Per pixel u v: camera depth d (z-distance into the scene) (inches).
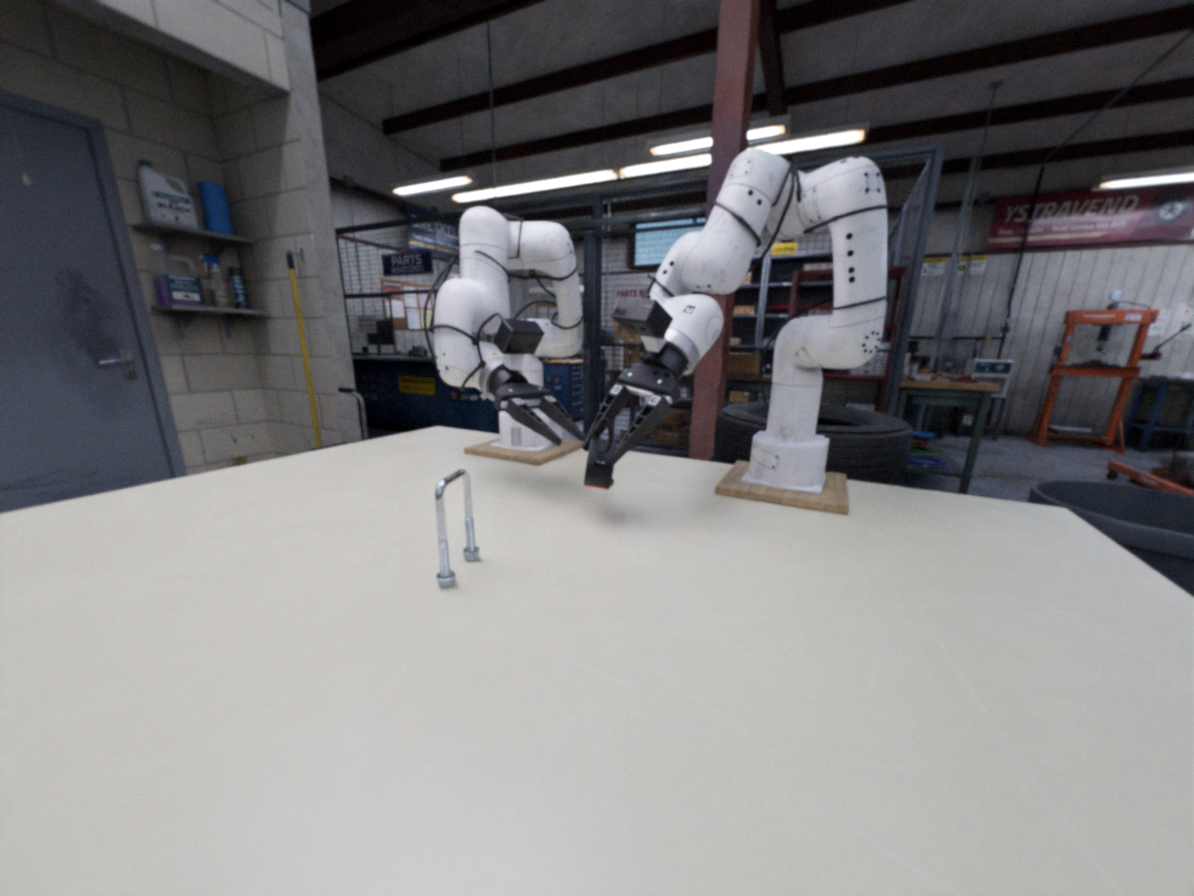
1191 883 8.65
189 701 12.53
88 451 87.09
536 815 9.68
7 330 76.66
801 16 148.79
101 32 81.64
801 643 15.43
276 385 109.66
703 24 158.46
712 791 10.27
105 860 8.71
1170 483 137.67
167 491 29.30
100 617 16.17
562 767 10.78
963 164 225.21
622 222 151.46
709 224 25.42
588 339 167.17
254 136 92.90
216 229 96.23
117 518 24.87
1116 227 210.05
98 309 85.81
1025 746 11.58
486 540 22.95
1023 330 232.68
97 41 81.35
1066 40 150.32
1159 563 47.63
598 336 168.07
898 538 24.07
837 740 11.66
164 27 69.18
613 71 178.04
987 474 168.81
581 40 168.88
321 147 91.68
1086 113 185.82
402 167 253.85
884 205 22.92
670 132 221.18
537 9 156.95
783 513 27.36
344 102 217.76
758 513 27.29
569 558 21.20
